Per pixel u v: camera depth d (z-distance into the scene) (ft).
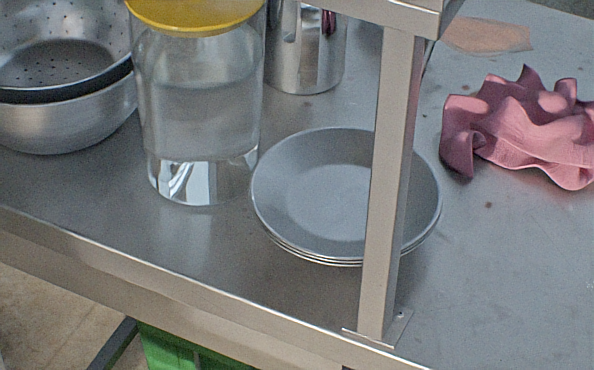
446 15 2.474
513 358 3.200
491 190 3.719
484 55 4.277
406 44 2.539
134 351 6.718
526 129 3.812
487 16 4.475
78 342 6.752
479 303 3.352
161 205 3.622
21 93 3.481
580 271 3.458
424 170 3.543
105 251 3.496
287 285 3.385
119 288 4.007
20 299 6.986
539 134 3.797
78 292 4.145
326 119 3.964
